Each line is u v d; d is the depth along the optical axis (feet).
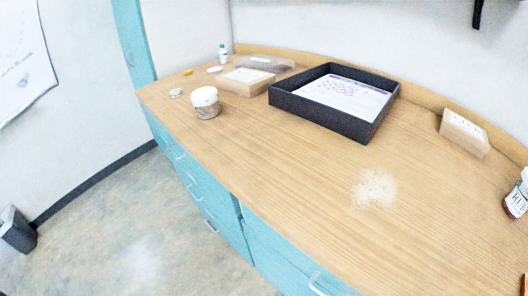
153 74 2.332
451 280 0.411
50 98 2.828
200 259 3.214
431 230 0.608
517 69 0.507
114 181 4.809
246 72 1.793
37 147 2.872
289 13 2.011
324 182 0.890
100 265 2.836
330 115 1.145
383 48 1.501
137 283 2.701
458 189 0.732
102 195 4.384
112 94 4.210
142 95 1.979
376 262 0.568
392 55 1.472
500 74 0.686
